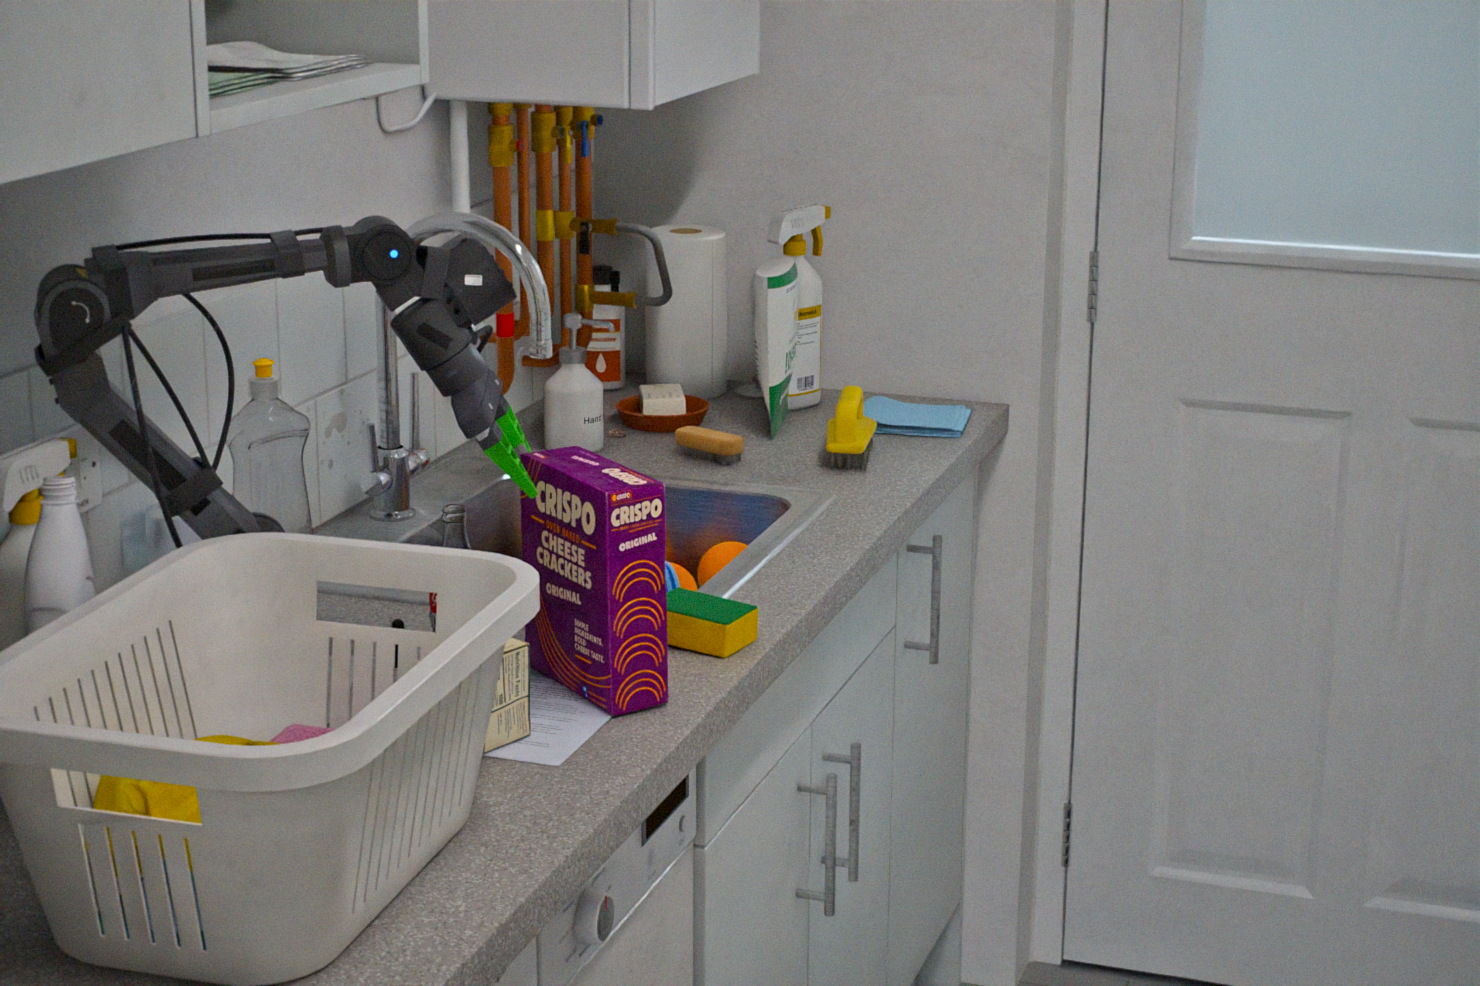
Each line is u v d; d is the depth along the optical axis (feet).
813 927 9.008
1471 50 10.176
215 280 6.834
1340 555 10.907
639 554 7.012
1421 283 10.470
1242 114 10.561
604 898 6.713
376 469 8.870
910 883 10.451
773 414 10.167
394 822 5.785
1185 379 10.927
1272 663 11.150
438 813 6.094
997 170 10.620
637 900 7.171
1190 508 11.098
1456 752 10.974
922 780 10.479
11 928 5.761
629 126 11.135
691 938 7.737
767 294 10.431
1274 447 10.881
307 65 6.871
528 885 6.013
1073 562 11.330
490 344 10.258
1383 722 11.049
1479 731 10.913
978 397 10.925
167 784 5.627
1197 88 10.566
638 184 11.196
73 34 5.453
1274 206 10.621
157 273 6.776
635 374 11.331
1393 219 10.466
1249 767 11.320
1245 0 10.429
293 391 8.671
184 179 7.898
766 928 8.419
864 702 9.403
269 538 6.613
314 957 5.521
